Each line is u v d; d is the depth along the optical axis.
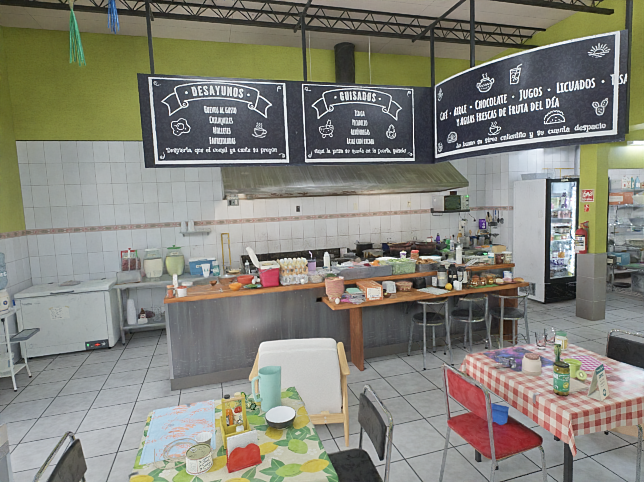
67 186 5.417
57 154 5.352
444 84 4.768
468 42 5.626
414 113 5.015
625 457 2.649
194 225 5.933
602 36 3.557
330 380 2.895
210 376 3.980
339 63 6.090
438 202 6.823
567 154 7.845
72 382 4.180
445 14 4.669
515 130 4.033
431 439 2.935
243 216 6.129
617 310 5.876
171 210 5.823
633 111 4.742
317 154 4.697
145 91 4.116
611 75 3.562
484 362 2.506
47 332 4.892
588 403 1.971
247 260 6.095
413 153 5.057
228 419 1.831
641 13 4.585
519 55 3.938
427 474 2.566
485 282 4.420
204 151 4.331
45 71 5.243
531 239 6.488
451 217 7.200
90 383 4.137
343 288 4.046
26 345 4.838
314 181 5.615
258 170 5.650
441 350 4.629
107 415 3.475
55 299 4.888
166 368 4.443
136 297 5.783
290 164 4.612
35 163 5.289
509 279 4.550
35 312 4.837
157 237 5.799
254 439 1.623
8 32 5.094
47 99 5.275
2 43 5.041
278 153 4.564
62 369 4.538
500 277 4.888
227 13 4.655
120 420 3.383
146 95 4.122
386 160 4.958
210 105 4.310
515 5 5.092
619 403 1.966
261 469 1.582
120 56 5.479
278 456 1.659
